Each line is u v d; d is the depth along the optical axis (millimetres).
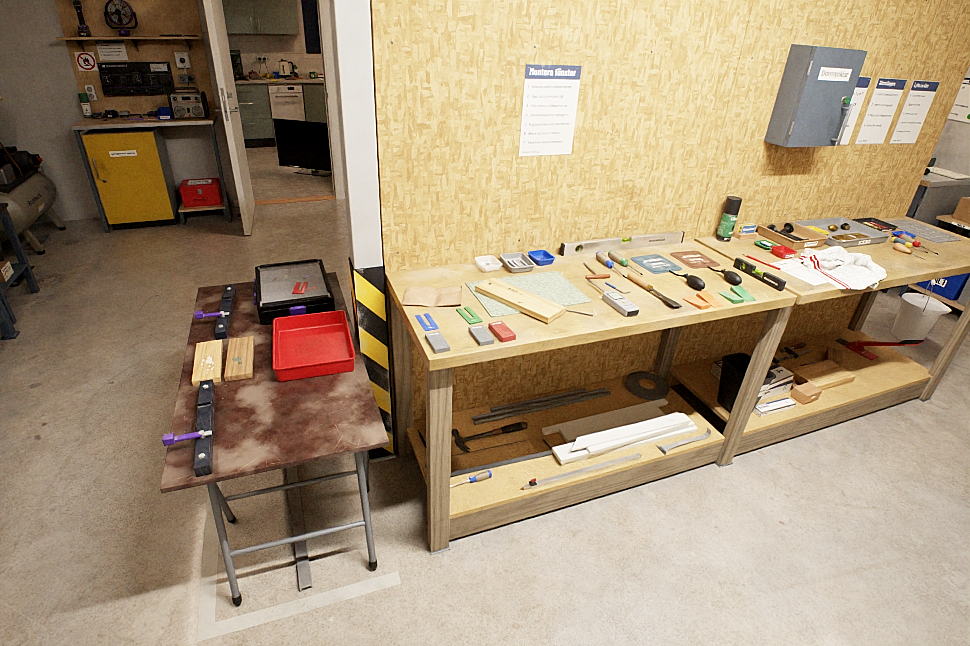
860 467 2329
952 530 2028
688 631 1657
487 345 1476
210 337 1921
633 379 2554
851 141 2372
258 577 1758
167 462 1381
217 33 3720
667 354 2576
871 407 2626
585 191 1995
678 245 2225
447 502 1764
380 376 2038
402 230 1811
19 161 3947
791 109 2037
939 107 2476
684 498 2143
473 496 1911
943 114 2512
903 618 1703
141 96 4352
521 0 1575
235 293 2218
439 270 1897
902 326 3331
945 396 2830
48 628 1558
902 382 2655
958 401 2793
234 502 2027
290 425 1532
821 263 2045
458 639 1611
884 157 2508
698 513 2077
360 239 1742
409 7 1479
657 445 2184
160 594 1683
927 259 2234
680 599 1753
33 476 2075
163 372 2729
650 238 2176
